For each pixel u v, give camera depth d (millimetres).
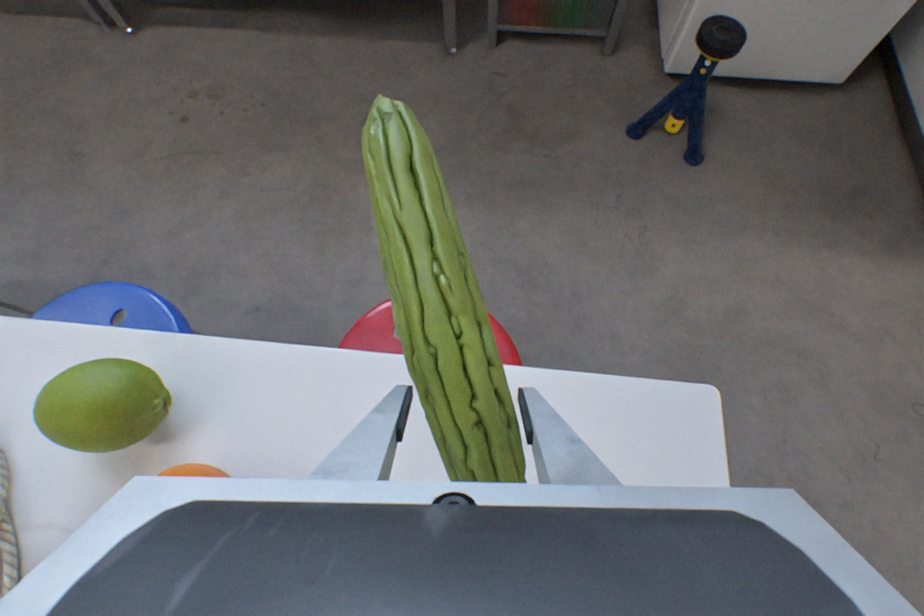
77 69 1449
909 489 977
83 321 646
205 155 1321
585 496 76
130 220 1246
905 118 1308
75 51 1477
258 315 1142
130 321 645
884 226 1204
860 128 1319
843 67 1274
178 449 309
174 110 1382
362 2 1538
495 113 1359
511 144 1318
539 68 1420
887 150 1291
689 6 1192
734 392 1056
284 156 1315
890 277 1152
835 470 993
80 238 1228
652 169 1280
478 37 1472
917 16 1298
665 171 1277
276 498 74
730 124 1332
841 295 1137
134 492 75
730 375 1070
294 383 324
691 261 1177
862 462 998
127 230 1235
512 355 619
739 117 1340
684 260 1178
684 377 1070
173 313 653
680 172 1275
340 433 312
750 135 1316
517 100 1376
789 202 1235
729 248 1188
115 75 1437
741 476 991
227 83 1418
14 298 1168
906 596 908
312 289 1165
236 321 1137
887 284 1146
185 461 307
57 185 1291
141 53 1469
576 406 316
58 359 333
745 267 1168
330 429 313
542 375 324
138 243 1220
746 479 989
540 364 1086
